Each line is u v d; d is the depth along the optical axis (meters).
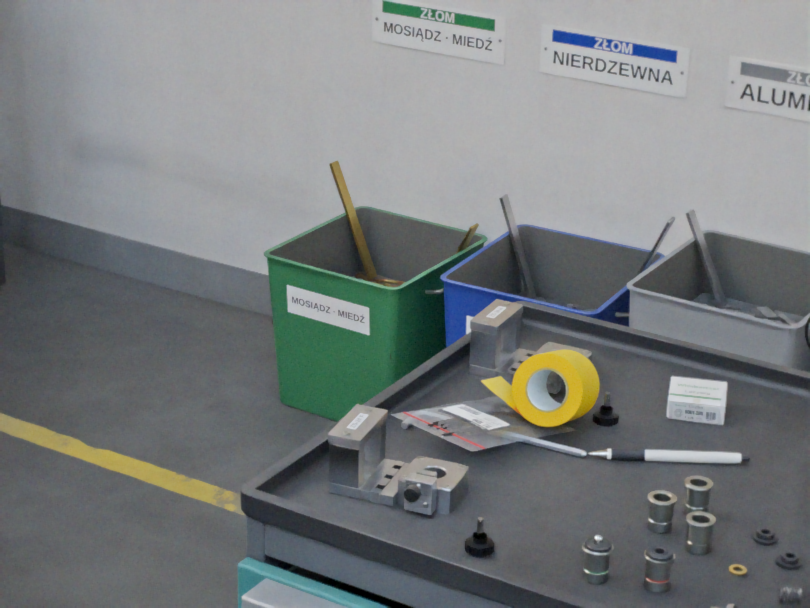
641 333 1.777
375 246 3.912
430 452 1.569
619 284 3.639
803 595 1.368
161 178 4.235
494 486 1.515
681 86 3.455
